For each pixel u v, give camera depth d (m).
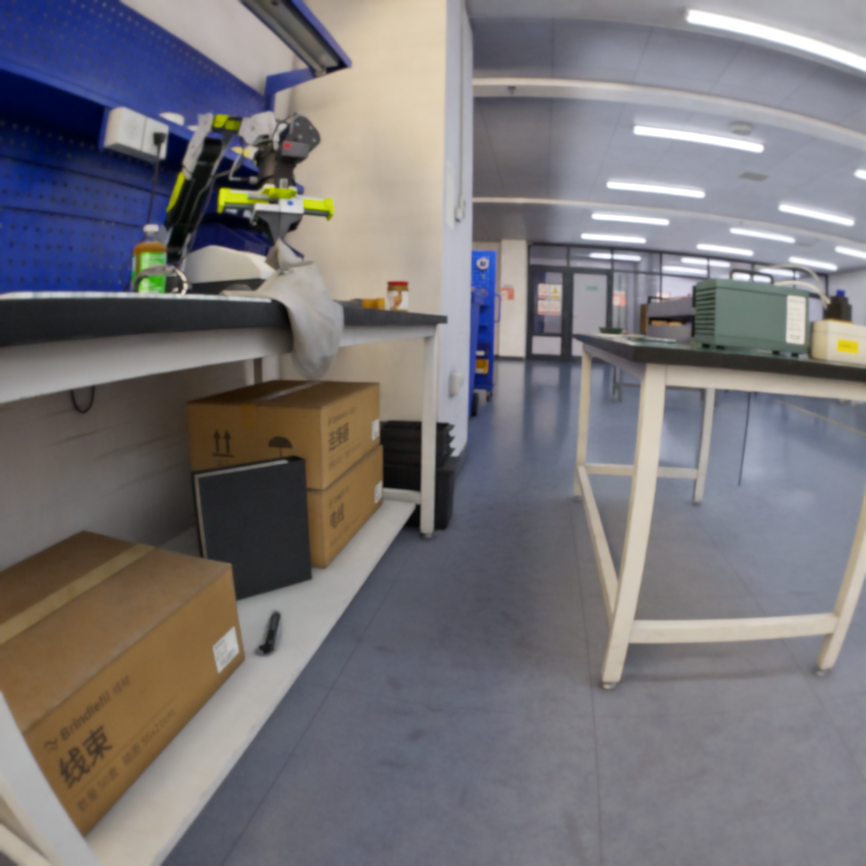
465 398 3.016
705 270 13.441
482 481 2.692
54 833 0.254
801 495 2.361
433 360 1.836
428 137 1.997
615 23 2.384
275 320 0.632
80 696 0.500
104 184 1.074
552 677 1.123
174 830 0.497
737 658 1.110
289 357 2.274
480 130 4.609
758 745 0.790
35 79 0.608
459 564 1.744
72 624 0.629
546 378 7.939
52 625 0.613
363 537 1.599
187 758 0.647
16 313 0.259
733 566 1.636
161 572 0.840
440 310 2.120
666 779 0.757
